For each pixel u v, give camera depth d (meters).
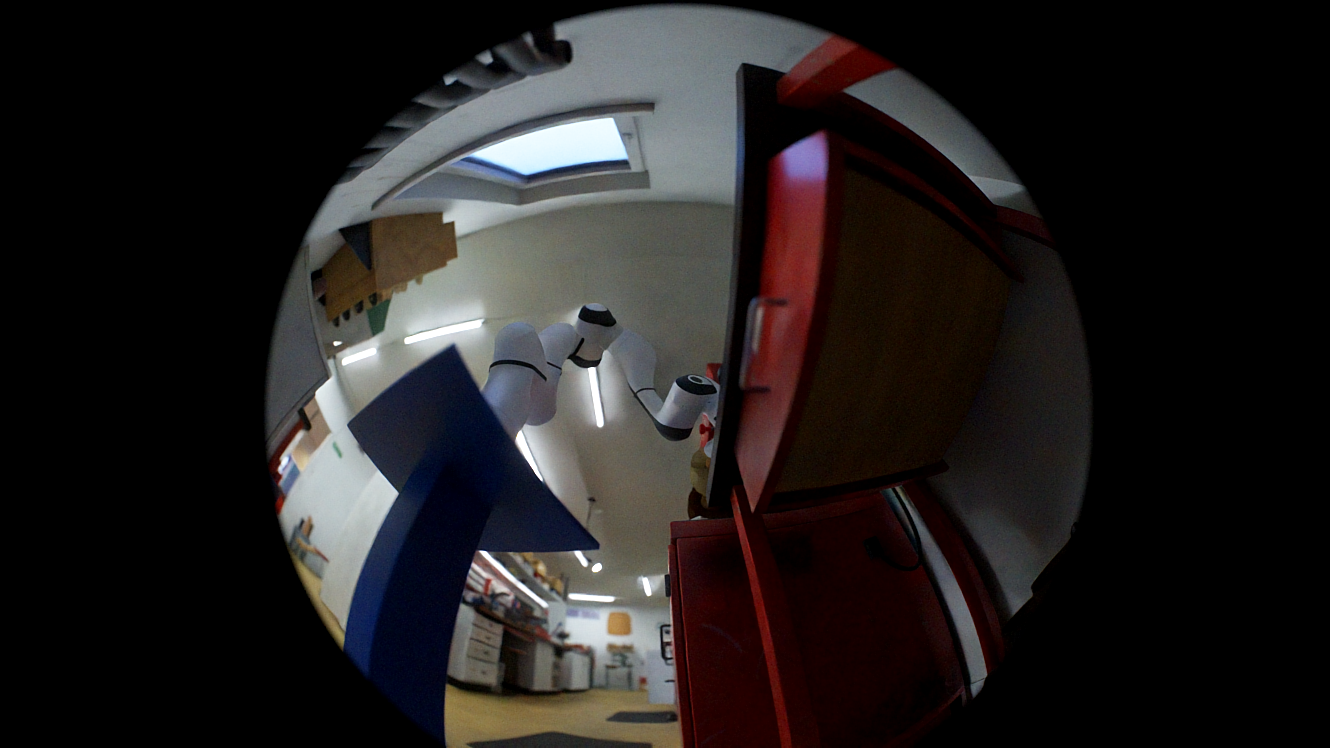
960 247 0.150
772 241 0.239
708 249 1.894
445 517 0.228
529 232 1.655
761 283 0.285
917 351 0.228
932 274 0.175
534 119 0.277
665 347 2.362
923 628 0.290
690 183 1.068
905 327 0.212
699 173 0.875
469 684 0.901
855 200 0.144
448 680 0.771
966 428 0.378
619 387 2.557
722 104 0.295
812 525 0.576
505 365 0.458
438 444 0.236
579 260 1.834
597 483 3.317
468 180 0.634
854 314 0.205
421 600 0.143
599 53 0.112
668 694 1.756
